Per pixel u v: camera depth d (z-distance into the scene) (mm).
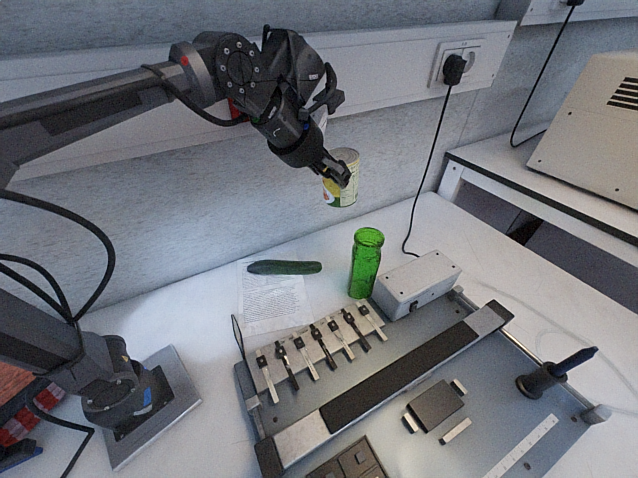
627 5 711
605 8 676
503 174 725
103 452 407
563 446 378
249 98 275
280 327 558
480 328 451
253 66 259
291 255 718
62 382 297
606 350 506
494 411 412
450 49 529
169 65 228
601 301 587
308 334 501
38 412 362
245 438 417
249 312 587
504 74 759
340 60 443
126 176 466
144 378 402
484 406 418
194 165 509
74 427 390
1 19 304
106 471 390
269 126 311
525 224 1507
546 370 388
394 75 509
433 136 781
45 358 275
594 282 1218
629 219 567
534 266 669
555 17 616
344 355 484
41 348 267
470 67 574
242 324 566
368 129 652
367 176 755
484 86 648
